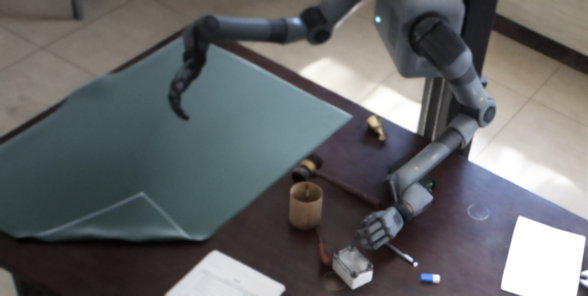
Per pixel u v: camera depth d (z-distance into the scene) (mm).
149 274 2218
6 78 3642
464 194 2658
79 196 2334
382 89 4125
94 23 3991
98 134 2496
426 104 2880
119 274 2199
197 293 2190
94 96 2590
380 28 2583
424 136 2950
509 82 4377
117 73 2679
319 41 2693
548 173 3985
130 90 2642
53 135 2456
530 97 4332
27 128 2454
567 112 4317
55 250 2205
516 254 2537
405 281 2384
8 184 2309
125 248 2255
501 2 4530
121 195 2367
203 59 2502
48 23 3924
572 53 4520
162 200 2386
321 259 2371
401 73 2506
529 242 2582
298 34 2641
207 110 2657
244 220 2403
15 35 3826
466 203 2635
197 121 2616
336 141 2691
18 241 2199
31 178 2339
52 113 2512
